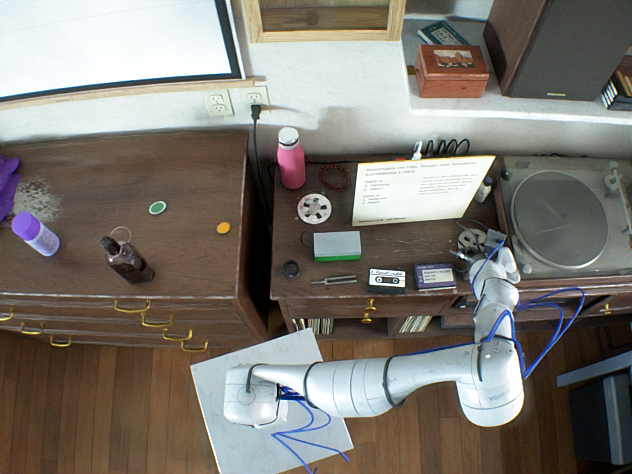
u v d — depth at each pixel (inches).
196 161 48.54
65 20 34.86
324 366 28.95
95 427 68.48
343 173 54.10
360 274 49.10
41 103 44.00
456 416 69.18
